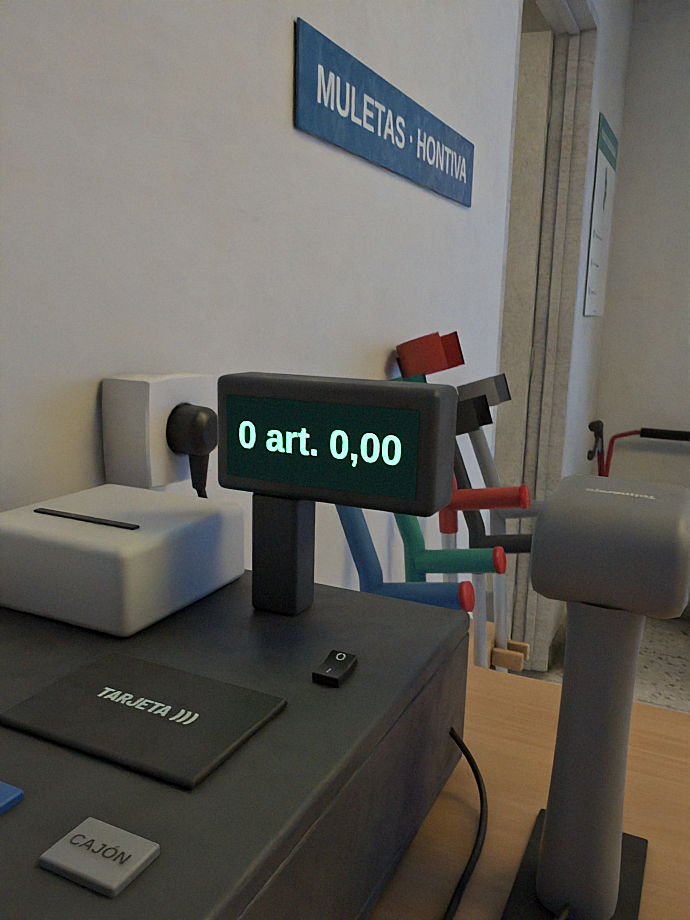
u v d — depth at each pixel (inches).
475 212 52.60
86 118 20.41
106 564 15.31
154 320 23.74
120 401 21.59
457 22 45.42
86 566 15.56
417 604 17.91
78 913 8.55
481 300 56.20
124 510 18.01
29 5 18.43
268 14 27.58
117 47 21.15
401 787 14.22
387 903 13.99
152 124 22.73
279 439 16.00
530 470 98.76
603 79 94.55
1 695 13.26
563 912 13.29
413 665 14.80
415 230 42.82
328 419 15.42
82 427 21.46
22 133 18.64
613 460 122.55
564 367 94.83
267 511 16.73
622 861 15.00
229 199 26.62
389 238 39.63
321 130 31.42
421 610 17.55
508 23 54.99
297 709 13.05
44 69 19.02
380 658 15.06
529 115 90.12
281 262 30.20
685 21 108.58
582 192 90.67
